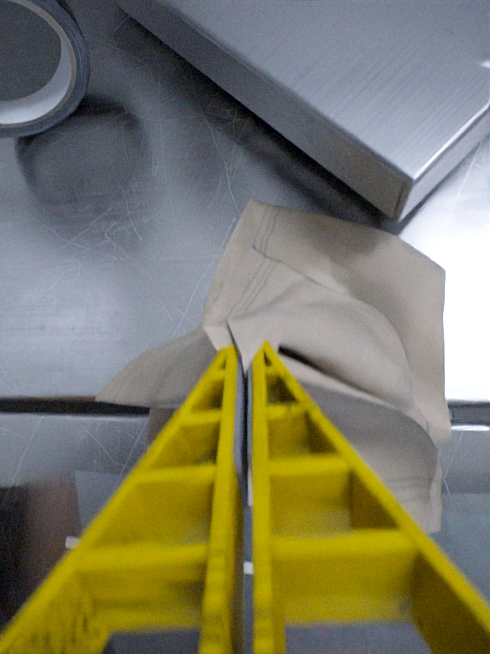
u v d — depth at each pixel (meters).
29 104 0.310
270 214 0.267
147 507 0.077
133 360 0.222
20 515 0.256
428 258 0.233
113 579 0.063
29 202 0.306
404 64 0.195
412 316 0.219
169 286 0.271
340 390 0.131
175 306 0.267
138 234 0.283
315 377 0.126
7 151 0.320
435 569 0.055
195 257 0.272
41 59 0.334
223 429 0.082
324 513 0.077
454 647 0.057
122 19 0.327
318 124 0.205
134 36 0.321
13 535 0.254
